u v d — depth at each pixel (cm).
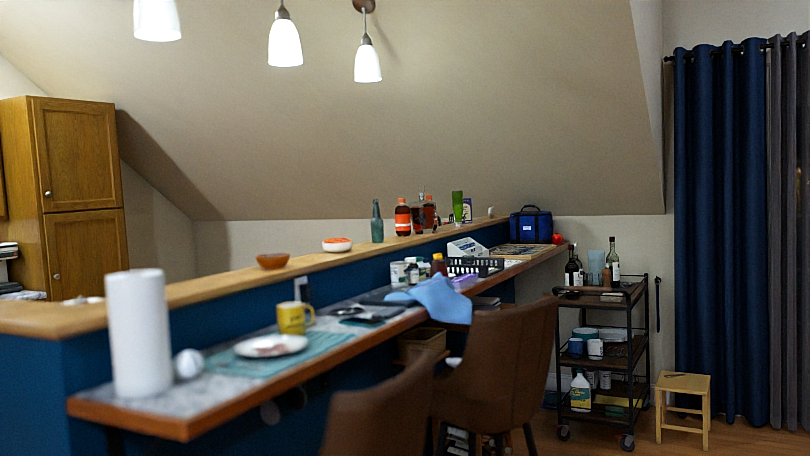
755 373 344.3
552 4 273.3
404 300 228.7
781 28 338.5
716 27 353.2
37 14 376.0
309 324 193.9
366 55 297.2
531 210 409.5
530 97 323.9
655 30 336.7
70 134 401.1
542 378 224.5
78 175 405.7
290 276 214.6
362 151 404.7
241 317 195.4
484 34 297.3
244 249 541.5
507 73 314.2
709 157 347.1
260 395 145.5
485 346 202.4
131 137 469.9
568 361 337.1
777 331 337.5
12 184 393.4
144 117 441.2
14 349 152.5
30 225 388.5
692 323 371.1
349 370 248.3
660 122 354.6
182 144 458.4
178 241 554.1
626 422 325.5
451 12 291.6
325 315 218.4
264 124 408.8
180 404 136.6
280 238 521.0
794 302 332.7
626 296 315.3
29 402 151.6
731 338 347.8
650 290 384.0
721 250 359.6
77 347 147.5
